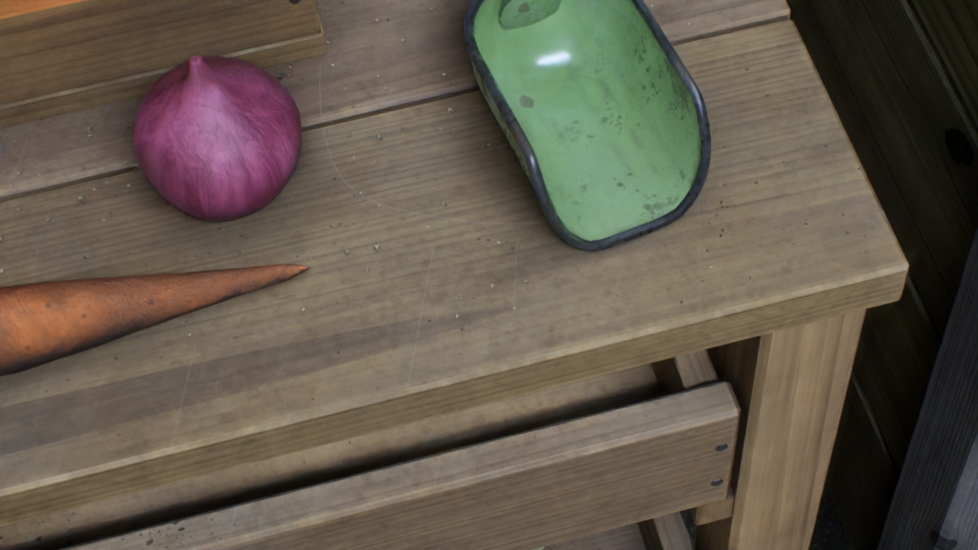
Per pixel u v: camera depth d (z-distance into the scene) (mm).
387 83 674
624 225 633
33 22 630
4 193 654
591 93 664
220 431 597
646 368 793
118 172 660
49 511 604
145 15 641
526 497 718
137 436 597
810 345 674
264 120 613
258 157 612
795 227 632
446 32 686
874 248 626
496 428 780
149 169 619
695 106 614
